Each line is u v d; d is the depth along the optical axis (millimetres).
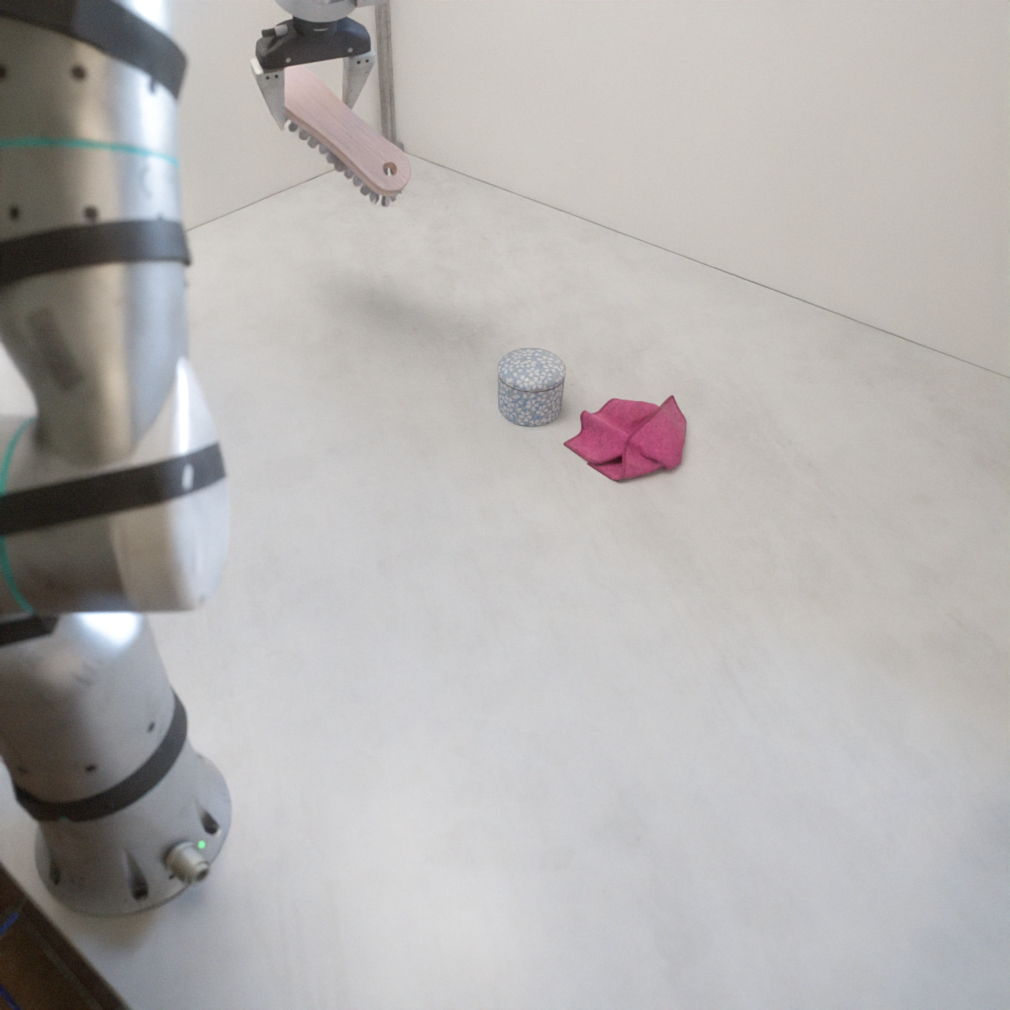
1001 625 1018
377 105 1844
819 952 758
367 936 757
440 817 835
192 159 1574
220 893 780
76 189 500
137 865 749
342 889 785
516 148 1718
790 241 1473
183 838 771
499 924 767
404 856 808
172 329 547
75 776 660
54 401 521
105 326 515
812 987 738
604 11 1472
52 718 616
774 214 1467
